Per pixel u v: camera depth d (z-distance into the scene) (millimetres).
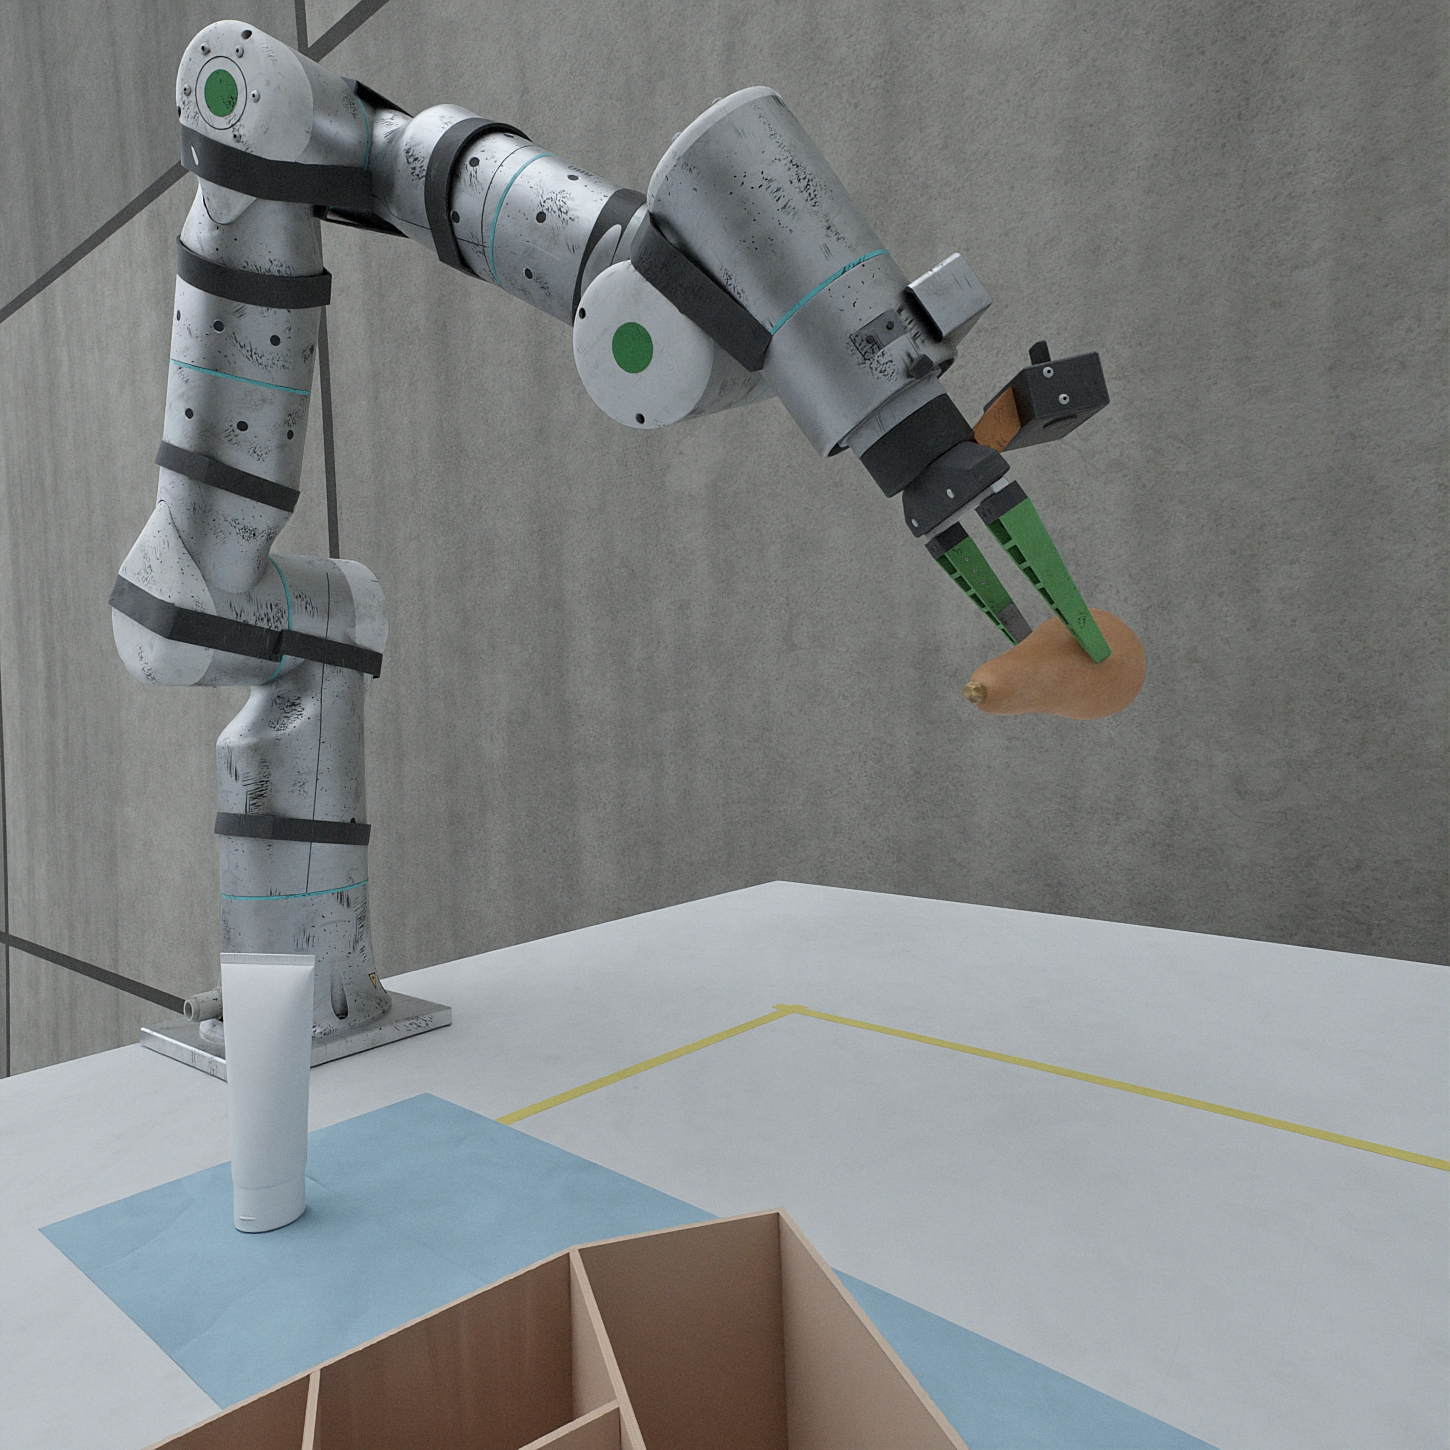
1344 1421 466
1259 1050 895
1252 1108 779
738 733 2139
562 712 2516
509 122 2573
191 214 854
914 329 620
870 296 616
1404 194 1374
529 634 2593
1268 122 1473
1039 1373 492
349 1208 667
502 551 2656
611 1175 692
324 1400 343
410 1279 584
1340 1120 759
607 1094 830
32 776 5160
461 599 2782
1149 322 1576
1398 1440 456
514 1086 855
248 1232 646
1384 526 1390
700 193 625
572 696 2490
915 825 1865
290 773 955
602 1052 925
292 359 889
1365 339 1401
